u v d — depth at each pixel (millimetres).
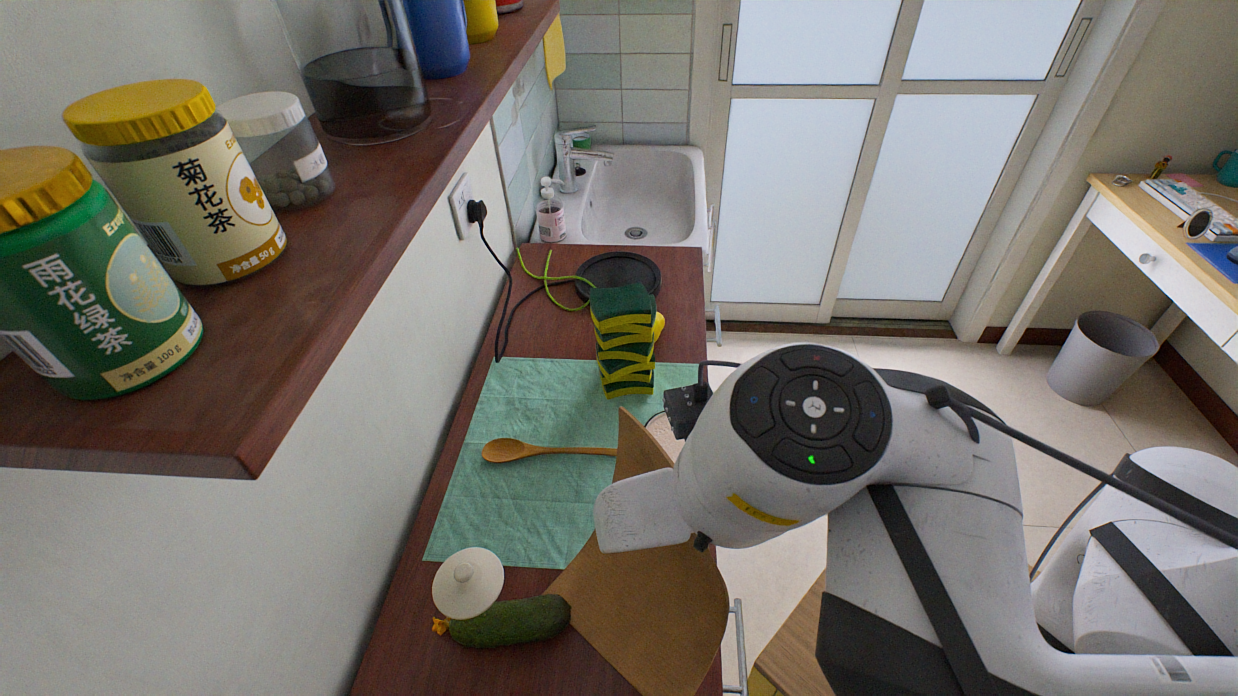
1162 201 1559
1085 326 1977
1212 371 1913
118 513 373
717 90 1707
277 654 534
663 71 1609
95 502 357
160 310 279
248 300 336
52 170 236
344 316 334
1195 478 475
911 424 262
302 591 568
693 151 1698
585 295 1107
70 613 344
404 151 487
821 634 284
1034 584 575
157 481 401
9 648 312
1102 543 466
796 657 724
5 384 288
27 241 227
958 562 255
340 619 638
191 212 312
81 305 248
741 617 757
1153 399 1984
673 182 1752
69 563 343
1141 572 424
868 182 1874
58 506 336
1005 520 269
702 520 353
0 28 299
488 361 1008
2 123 301
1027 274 1996
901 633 248
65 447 258
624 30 1543
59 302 243
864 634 258
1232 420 1829
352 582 661
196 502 435
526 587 707
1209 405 1908
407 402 788
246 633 493
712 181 1912
